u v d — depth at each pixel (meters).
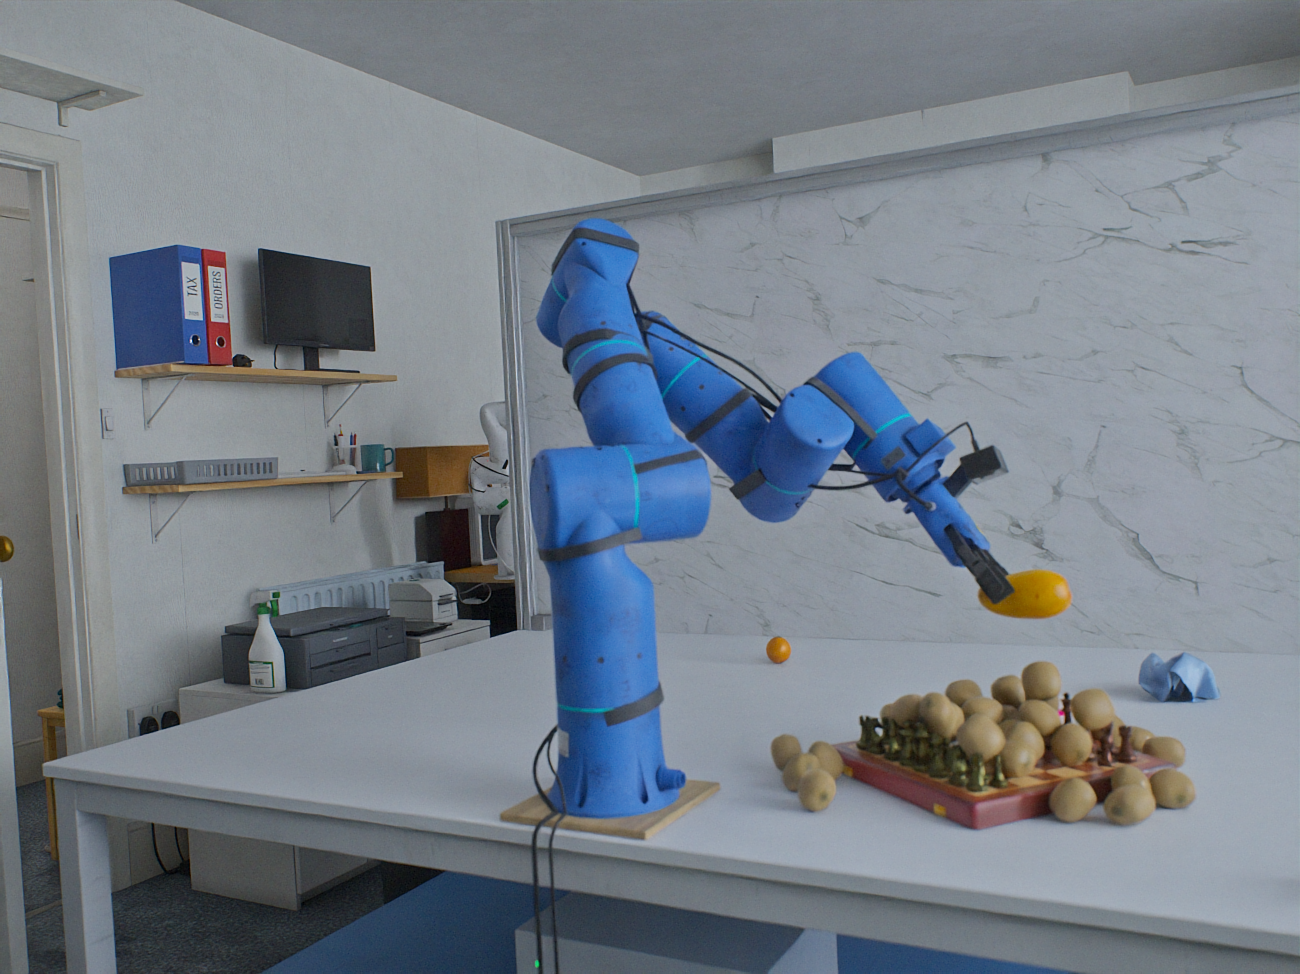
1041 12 3.926
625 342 1.479
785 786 1.415
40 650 4.469
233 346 3.629
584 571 1.322
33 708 4.438
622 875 1.276
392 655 3.347
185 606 3.446
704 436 1.589
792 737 1.482
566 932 1.665
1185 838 1.187
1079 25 4.071
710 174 5.785
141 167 3.351
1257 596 2.109
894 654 2.280
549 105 4.691
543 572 2.850
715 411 1.570
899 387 2.401
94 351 3.184
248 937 2.840
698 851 1.220
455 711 1.962
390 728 1.860
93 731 3.170
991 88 4.761
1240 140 2.080
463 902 2.378
